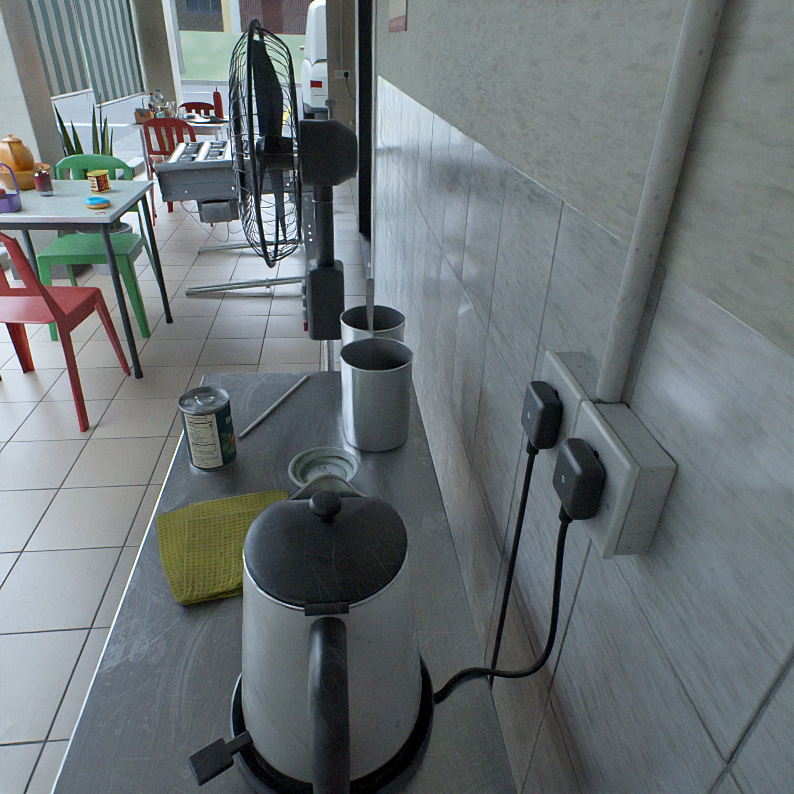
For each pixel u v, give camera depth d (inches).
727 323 13.32
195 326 127.58
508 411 30.48
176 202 221.43
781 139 11.56
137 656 22.80
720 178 13.40
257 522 17.11
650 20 16.11
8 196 93.80
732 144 12.97
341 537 16.44
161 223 196.20
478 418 36.93
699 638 14.68
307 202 134.21
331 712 13.19
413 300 65.40
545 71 23.95
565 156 22.16
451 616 24.83
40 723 53.58
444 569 27.04
